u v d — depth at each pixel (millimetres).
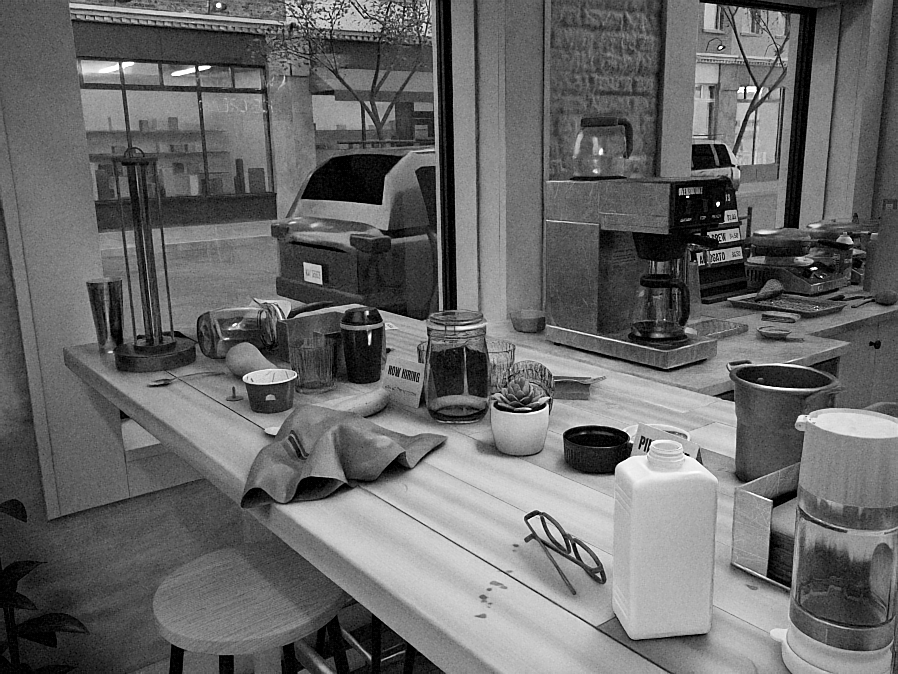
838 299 2908
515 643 719
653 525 692
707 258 2440
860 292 3089
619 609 737
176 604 1375
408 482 1069
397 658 2002
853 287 3195
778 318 2627
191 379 1584
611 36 2879
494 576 831
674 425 1261
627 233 2239
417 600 790
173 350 1677
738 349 2293
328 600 1373
